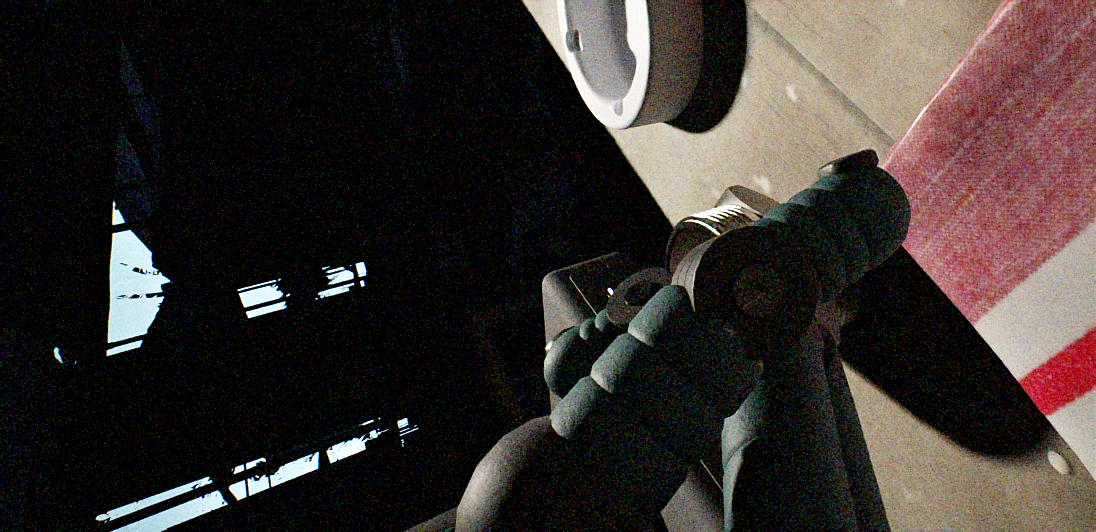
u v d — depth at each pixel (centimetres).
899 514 21.7
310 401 241.4
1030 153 13.3
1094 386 13.3
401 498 647.5
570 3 31.2
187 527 586.1
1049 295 13.7
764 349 6.8
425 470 671.7
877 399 21.5
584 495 5.9
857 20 19.0
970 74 13.5
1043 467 16.6
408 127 218.8
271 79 281.4
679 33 25.1
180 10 977.4
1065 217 13.2
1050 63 12.5
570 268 55.4
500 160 352.0
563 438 6.2
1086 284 13.1
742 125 25.1
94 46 689.6
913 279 19.1
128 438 209.0
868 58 18.9
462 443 138.5
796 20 21.3
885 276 20.1
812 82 21.2
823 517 6.5
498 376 142.0
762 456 7.0
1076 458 15.8
